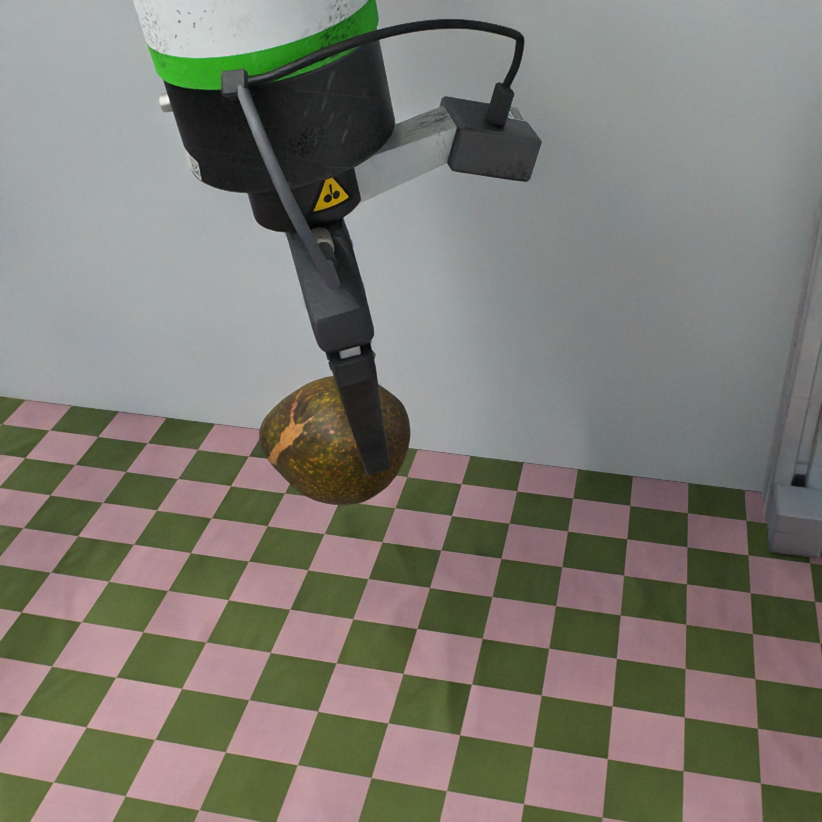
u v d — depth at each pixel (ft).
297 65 1.607
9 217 3.148
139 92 2.897
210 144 1.724
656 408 3.031
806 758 2.300
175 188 3.005
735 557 2.849
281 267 3.054
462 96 2.738
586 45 2.624
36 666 2.490
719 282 2.831
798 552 2.847
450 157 1.880
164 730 2.341
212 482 3.092
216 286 3.122
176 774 2.245
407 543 2.880
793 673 2.506
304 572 2.777
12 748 2.292
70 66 2.900
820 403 2.819
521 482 3.113
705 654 2.554
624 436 3.091
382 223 2.936
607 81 2.653
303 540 2.884
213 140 1.715
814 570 2.809
